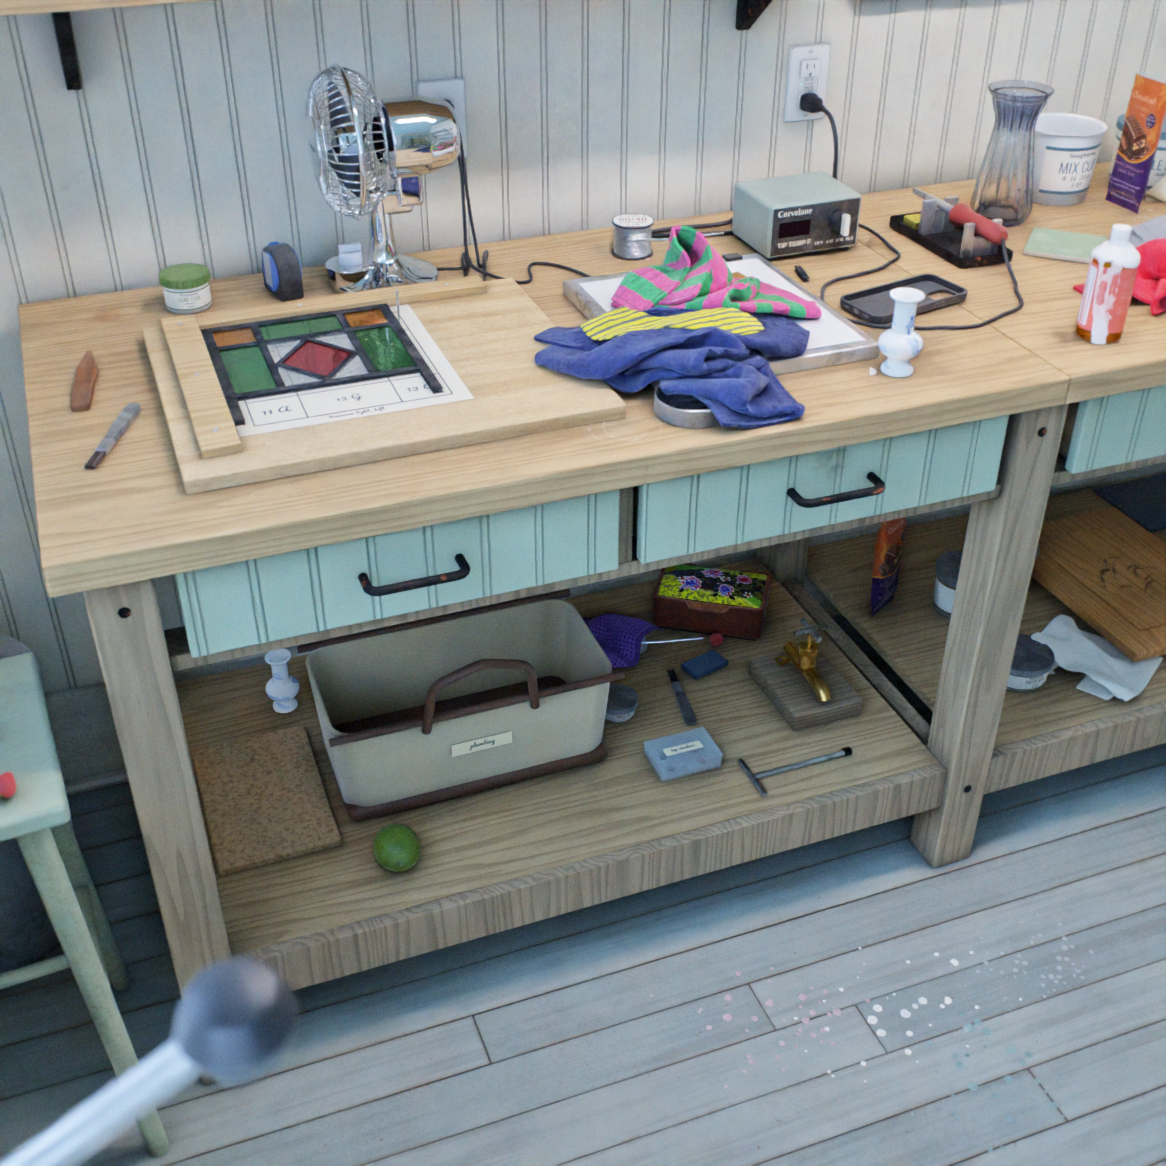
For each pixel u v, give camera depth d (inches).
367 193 73.30
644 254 79.27
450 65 76.40
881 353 68.43
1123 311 68.39
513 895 73.78
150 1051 74.45
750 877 84.97
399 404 62.26
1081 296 74.49
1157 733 87.00
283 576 57.76
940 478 68.13
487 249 80.66
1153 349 68.75
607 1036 75.19
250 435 59.83
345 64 74.39
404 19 74.25
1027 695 87.26
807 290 73.23
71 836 69.94
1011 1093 72.14
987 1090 72.29
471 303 72.06
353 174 69.64
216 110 73.30
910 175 90.72
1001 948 80.26
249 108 73.84
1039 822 88.93
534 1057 74.07
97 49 69.75
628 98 81.06
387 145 70.80
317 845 75.73
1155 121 82.34
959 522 104.78
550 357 64.89
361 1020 76.10
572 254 79.95
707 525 64.44
